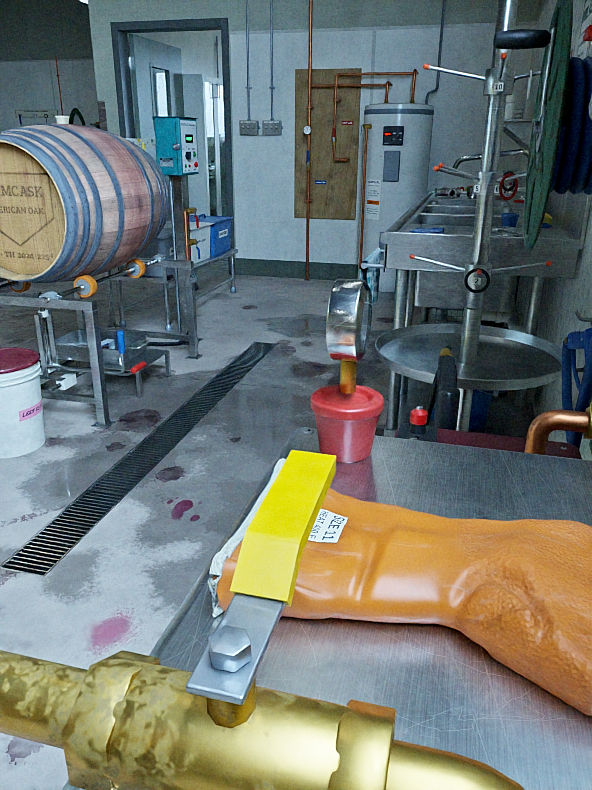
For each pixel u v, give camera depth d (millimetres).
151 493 2273
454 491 493
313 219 5704
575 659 296
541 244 1894
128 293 5278
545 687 310
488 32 4861
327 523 405
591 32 700
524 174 1501
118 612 1696
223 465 2475
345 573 357
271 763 163
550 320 2396
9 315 4576
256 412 2966
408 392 2604
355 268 5765
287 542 198
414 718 297
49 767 1274
